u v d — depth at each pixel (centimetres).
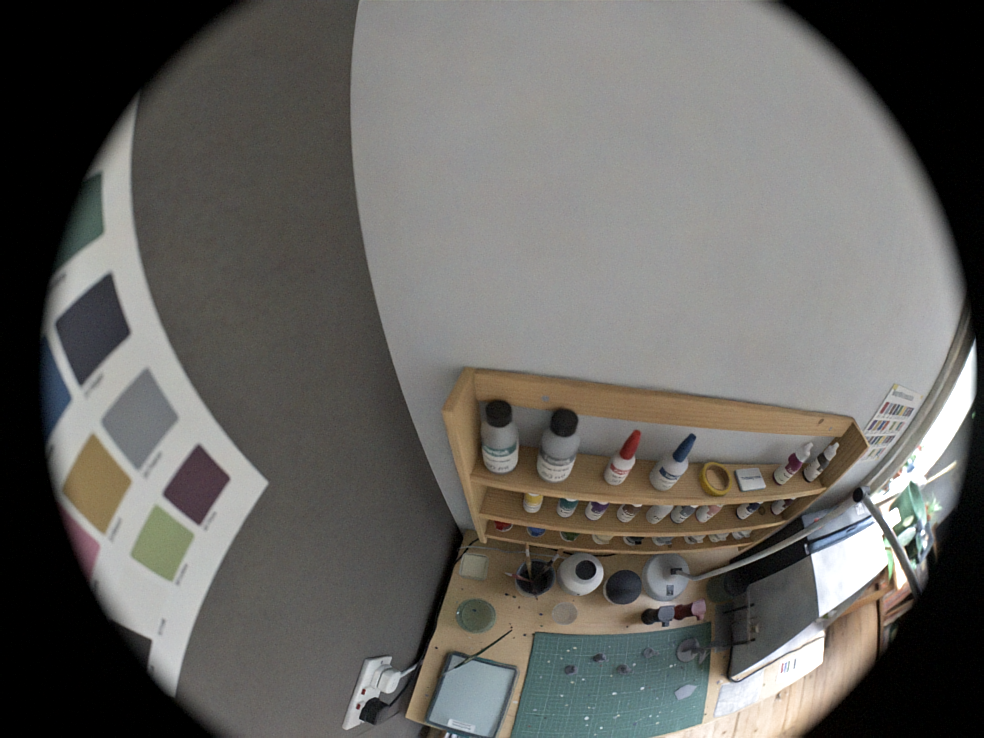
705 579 40.2
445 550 50.6
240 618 6.3
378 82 10.0
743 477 24.1
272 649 7.3
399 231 18.3
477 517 34.9
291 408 14.7
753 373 18.8
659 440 26.7
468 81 10.2
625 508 30.9
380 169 15.1
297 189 11.0
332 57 6.4
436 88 10.6
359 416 22.7
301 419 15.7
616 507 34.8
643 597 40.7
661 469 24.3
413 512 35.1
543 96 10.4
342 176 14.3
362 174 15.4
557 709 22.0
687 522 31.0
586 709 21.2
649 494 25.3
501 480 27.0
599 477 27.6
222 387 9.2
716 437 24.7
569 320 20.6
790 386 18.1
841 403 16.2
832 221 7.7
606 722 17.4
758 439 23.4
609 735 14.3
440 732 36.5
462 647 34.4
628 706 19.7
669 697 18.7
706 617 32.3
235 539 8.7
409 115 12.1
